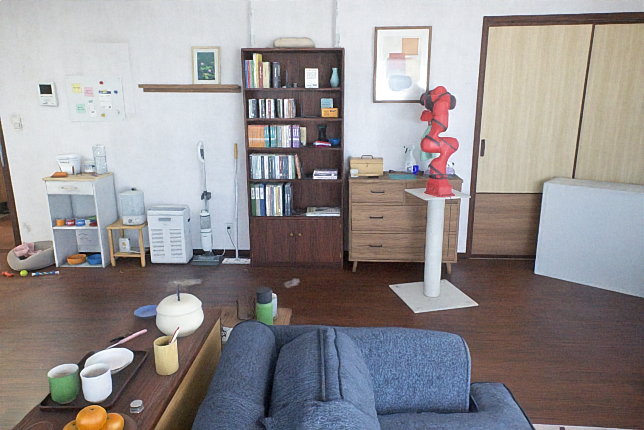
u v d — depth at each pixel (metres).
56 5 4.054
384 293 3.656
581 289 3.731
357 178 3.891
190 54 4.092
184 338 1.585
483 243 4.372
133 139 4.295
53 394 1.236
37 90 4.233
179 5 4.002
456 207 3.870
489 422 1.554
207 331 1.632
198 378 1.545
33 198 4.477
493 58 3.986
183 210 4.188
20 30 4.119
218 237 4.479
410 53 3.982
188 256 4.318
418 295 3.589
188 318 1.564
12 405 2.396
